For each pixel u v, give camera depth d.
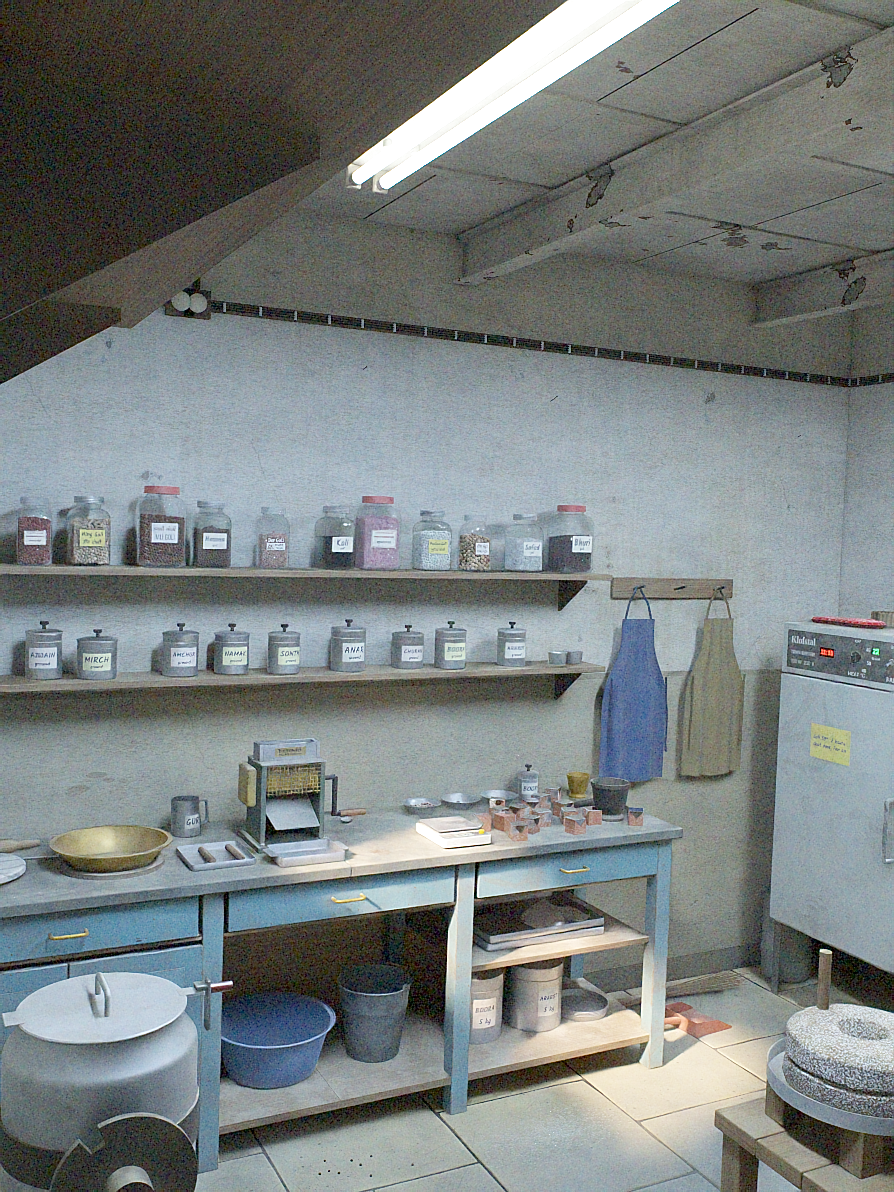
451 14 0.551
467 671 3.870
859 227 3.722
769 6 2.179
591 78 2.577
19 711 3.430
